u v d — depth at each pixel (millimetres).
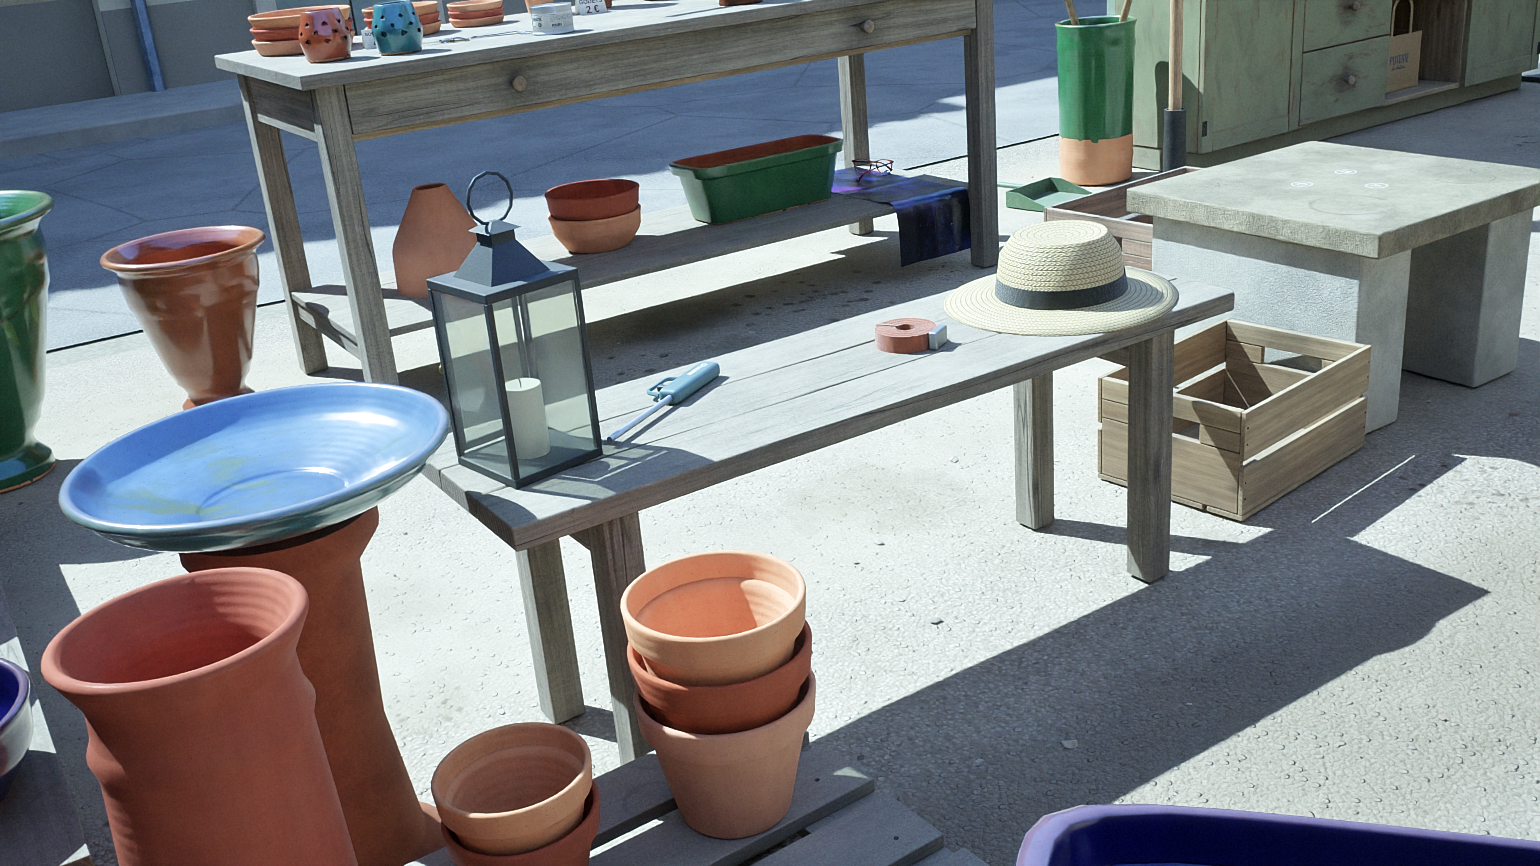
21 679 1553
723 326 3732
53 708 2191
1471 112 5483
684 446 1762
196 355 3287
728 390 1938
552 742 1461
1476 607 2114
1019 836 1716
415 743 2015
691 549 2516
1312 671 1992
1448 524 2365
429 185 3443
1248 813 1211
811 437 1782
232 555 1456
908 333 2023
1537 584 2161
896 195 3982
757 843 1533
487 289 1615
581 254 3662
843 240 4465
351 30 3368
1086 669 2045
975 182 3956
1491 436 2680
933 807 1781
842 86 4358
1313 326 2696
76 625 1205
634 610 1514
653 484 1671
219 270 3224
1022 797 1784
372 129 2975
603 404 1928
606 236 3616
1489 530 2332
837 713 1998
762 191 3861
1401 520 2392
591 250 3647
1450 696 1906
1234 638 2089
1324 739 1843
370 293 3065
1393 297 2651
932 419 2996
